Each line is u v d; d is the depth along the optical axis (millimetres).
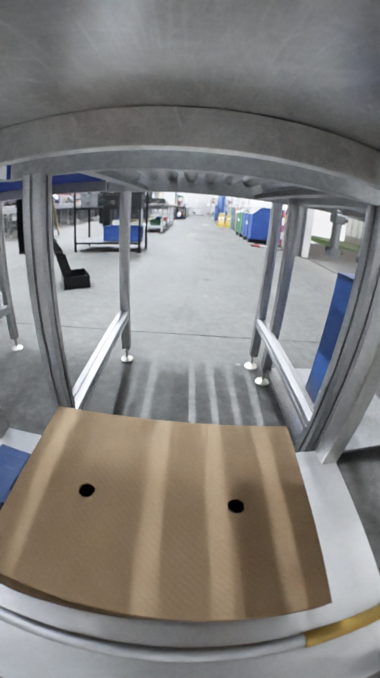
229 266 3524
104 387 1106
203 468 357
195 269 3204
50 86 147
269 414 1015
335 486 402
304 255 5153
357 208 482
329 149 235
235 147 243
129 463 355
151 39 99
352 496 639
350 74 100
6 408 900
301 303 2334
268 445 400
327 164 244
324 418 560
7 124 212
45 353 491
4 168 360
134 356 1352
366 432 791
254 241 6553
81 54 107
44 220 391
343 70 99
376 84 98
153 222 7050
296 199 827
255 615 161
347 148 232
